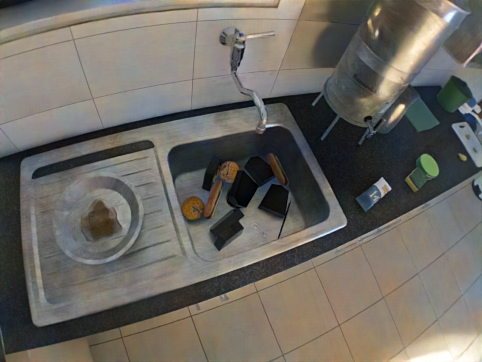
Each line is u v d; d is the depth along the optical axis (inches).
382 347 57.83
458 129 48.32
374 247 70.14
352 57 26.82
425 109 48.16
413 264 70.41
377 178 36.62
